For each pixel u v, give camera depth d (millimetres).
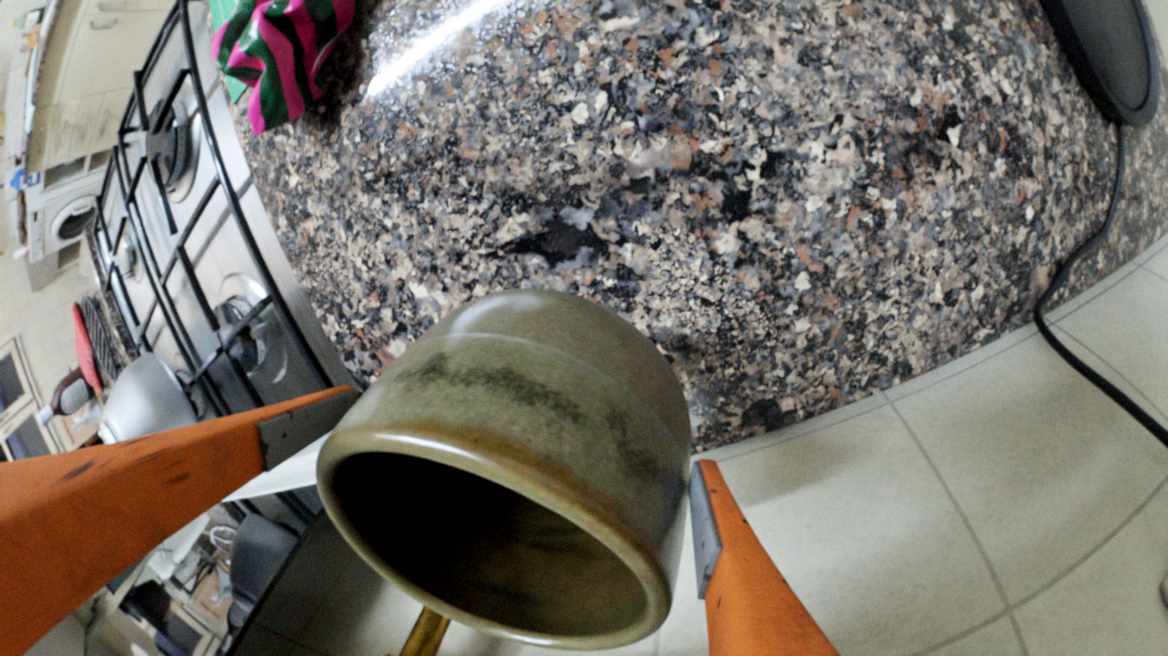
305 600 269
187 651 216
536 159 191
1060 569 71
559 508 54
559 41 165
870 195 169
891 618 110
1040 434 123
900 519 146
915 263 177
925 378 209
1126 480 65
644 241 200
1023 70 112
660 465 71
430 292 232
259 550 394
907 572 123
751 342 212
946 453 158
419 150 197
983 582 95
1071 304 161
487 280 223
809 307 199
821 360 209
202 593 331
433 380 64
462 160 197
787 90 158
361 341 257
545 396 64
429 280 228
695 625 155
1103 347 119
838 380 212
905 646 97
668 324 216
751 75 158
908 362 200
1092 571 56
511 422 59
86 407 552
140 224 273
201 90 203
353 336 256
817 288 194
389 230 219
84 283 360
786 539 174
